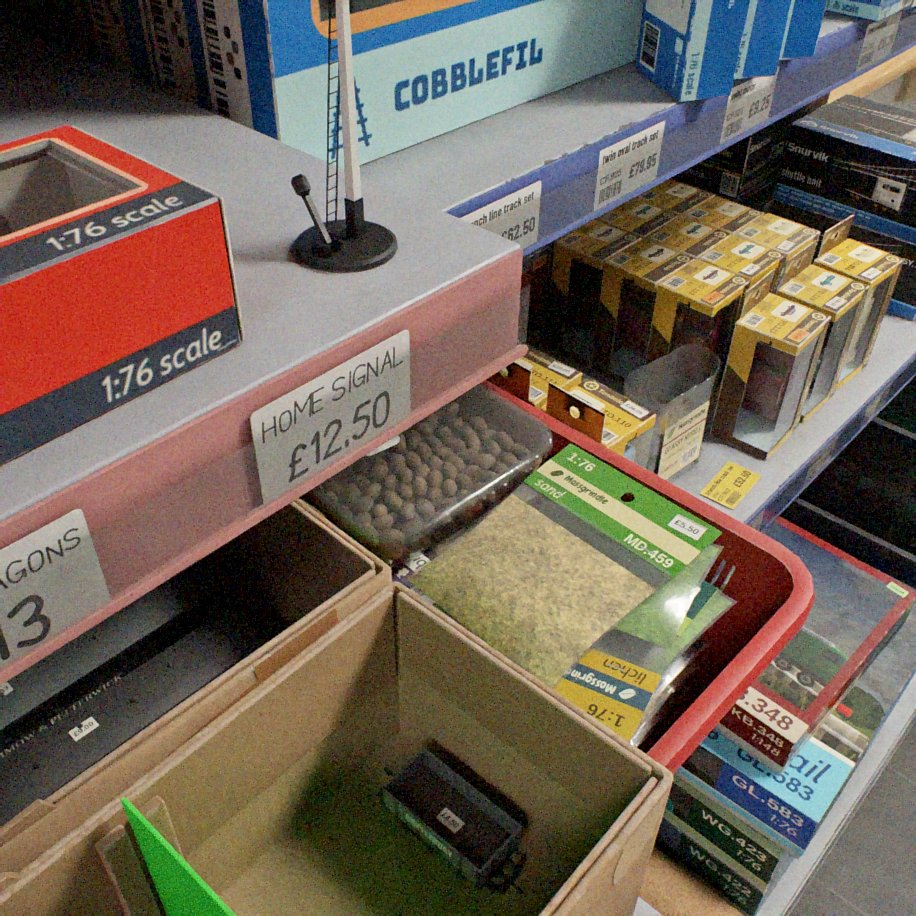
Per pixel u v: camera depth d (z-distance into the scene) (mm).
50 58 458
